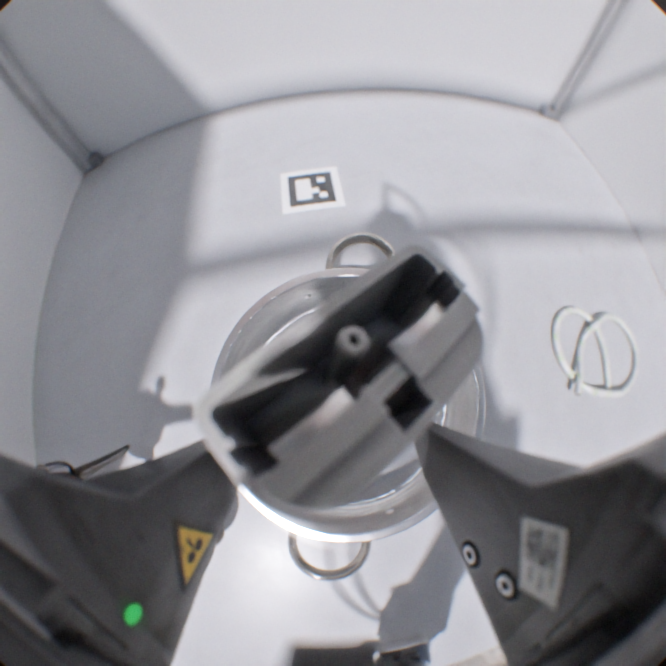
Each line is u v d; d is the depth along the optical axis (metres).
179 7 0.182
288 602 0.207
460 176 0.346
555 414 0.254
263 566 0.221
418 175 0.345
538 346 0.276
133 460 0.250
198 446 0.066
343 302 0.060
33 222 0.278
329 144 0.366
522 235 0.318
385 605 0.204
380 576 0.216
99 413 0.264
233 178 0.351
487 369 0.271
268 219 0.327
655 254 0.298
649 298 0.292
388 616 0.199
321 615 0.202
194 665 0.166
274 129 0.383
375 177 0.344
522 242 0.315
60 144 0.298
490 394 0.264
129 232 0.335
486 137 0.380
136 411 0.266
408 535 0.228
